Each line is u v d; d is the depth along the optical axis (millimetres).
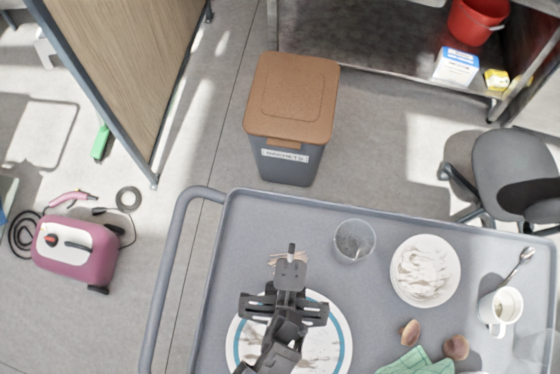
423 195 1823
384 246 853
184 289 1711
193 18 1924
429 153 1892
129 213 1816
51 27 875
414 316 801
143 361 717
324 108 1413
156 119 1740
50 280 1727
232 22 2179
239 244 862
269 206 888
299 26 1897
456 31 1825
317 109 1410
